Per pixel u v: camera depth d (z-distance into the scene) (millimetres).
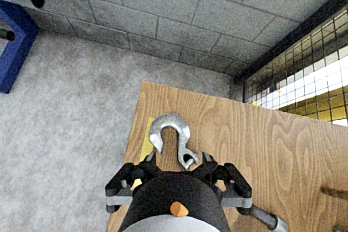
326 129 395
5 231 896
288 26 872
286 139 368
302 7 763
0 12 948
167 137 321
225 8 829
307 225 327
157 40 1142
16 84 1092
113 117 1151
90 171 1042
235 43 1051
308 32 794
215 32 991
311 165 363
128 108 1186
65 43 1223
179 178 115
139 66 1284
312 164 364
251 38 990
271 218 297
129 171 184
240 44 1053
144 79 1264
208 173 175
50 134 1053
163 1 846
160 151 297
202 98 356
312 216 334
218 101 361
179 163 301
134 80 1247
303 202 338
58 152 1036
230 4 805
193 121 339
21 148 1006
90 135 1095
